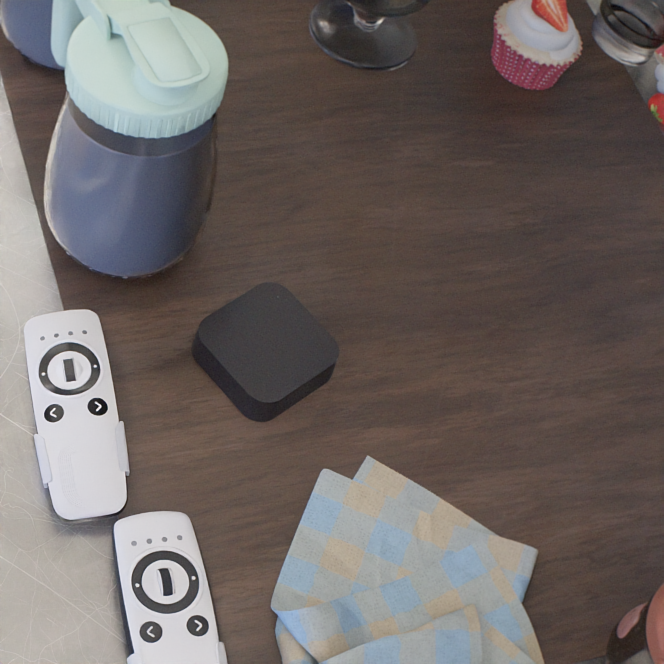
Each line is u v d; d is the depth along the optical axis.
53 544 0.797
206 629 0.754
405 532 0.804
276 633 0.774
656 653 0.703
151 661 0.745
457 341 0.866
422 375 0.853
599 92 0.971
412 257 0.891
